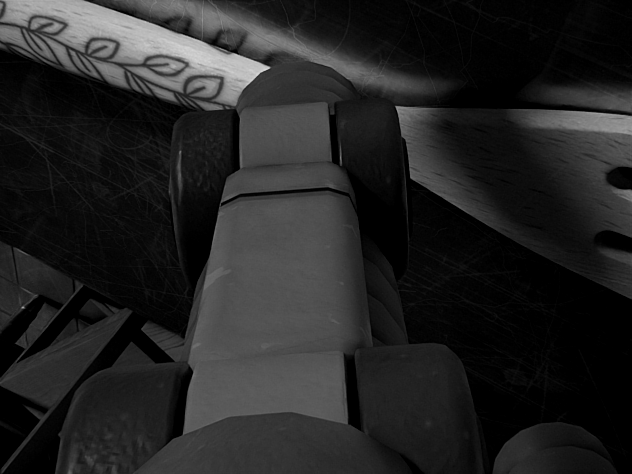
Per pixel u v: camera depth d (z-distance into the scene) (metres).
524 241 0.288
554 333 0.320
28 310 2.582
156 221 0.383
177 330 0.431
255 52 0.300
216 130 0.086
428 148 0.280
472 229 0.306
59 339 2.745
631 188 0.264
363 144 0.085
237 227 0.073
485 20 0.255
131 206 0.384
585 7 0.240
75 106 0.359
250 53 0.301
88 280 0.437
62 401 1.351
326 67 0.125
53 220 0.418
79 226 0.411
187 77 0.301
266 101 0.113
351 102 0.089
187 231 0.084
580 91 0.256
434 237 0.317
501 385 0.351
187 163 0.085
